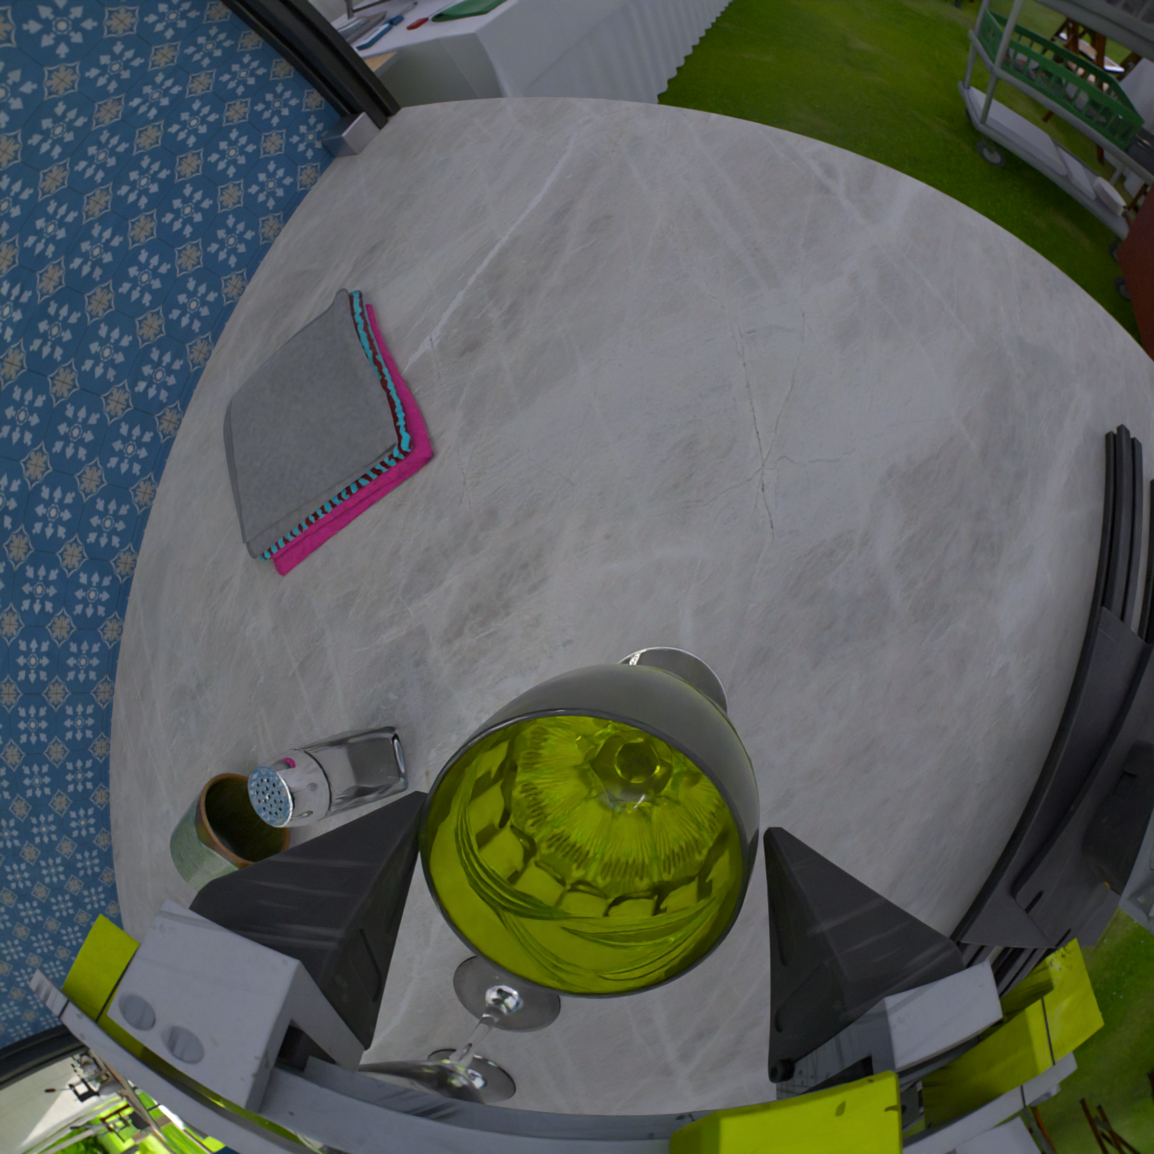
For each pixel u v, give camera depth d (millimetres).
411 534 323
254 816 337
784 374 276
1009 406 237
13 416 211
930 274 252
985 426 242
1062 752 184
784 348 276
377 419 311
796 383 274
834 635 260
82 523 325
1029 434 232
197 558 374
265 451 337
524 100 340
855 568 260
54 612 313
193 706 366
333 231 372
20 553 260
